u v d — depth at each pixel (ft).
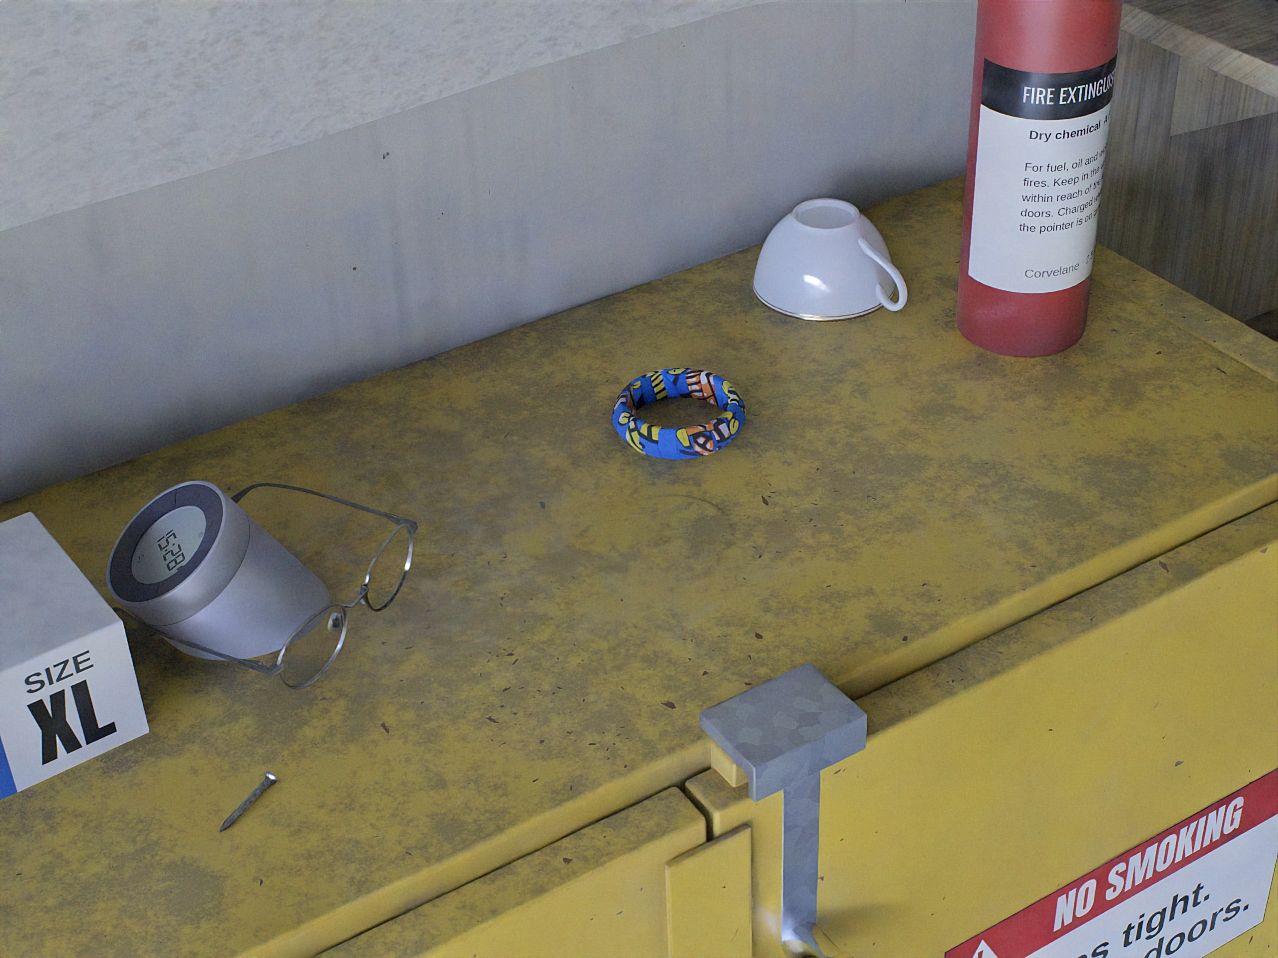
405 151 3.992
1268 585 3.759
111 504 3.847
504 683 3.364
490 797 3.137
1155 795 3.920
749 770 3.132
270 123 3.794
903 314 4.337
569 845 3.114
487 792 3.147
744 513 3.745
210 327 3.945
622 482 3.845
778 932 3.425
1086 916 4.006
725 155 4.460
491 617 3.514
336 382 4.179
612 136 4.259
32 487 3.901
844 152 4.656
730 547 3.658
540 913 3.040
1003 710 3.470
